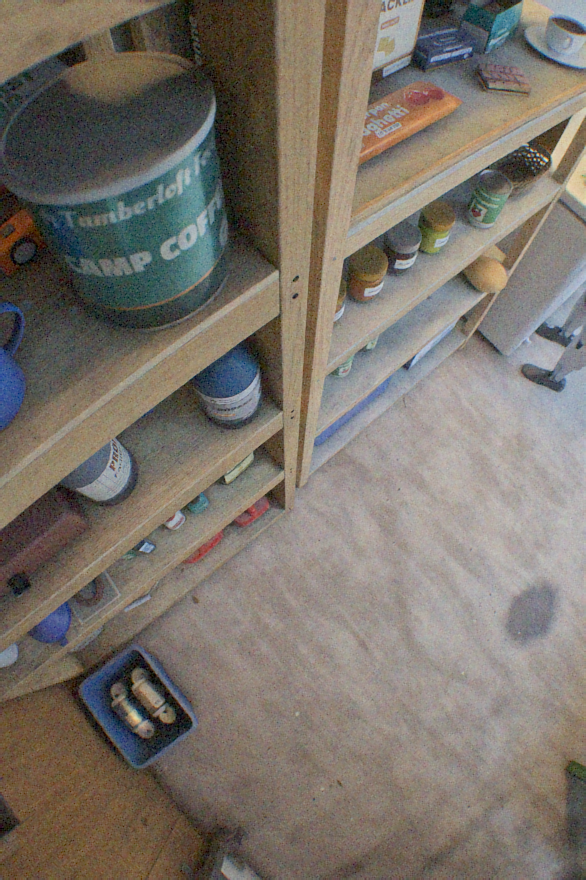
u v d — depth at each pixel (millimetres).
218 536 1474
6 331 419
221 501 1111
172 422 771
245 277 436
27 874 667
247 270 439
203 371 624
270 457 1147
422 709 1509
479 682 1536
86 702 1329
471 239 1002
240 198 406
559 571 1663
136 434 764
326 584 1658
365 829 1364
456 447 1826
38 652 984
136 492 733
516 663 1554
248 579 1662
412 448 1824
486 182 924
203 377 627
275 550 1696
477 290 1406
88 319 422
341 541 1708
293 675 1552
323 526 1726
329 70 343
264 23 226
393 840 1347
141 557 1065
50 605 704
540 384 1909
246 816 1380
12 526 613
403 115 591
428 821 1368
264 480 1128
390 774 1432
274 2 209
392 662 1566
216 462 750
